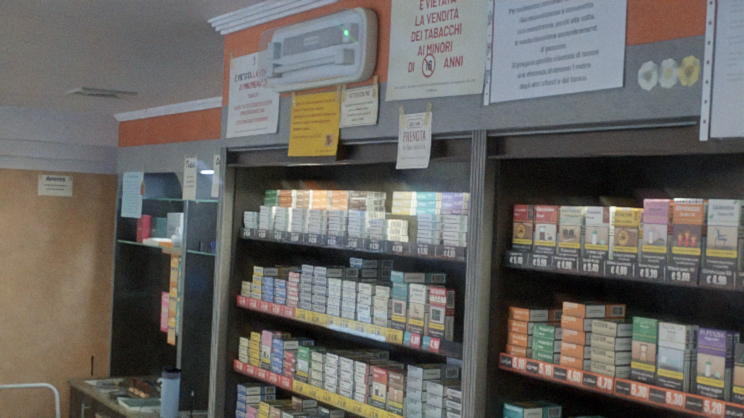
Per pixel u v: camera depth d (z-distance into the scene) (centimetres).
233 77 287.4
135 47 354.3
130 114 615.9
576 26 172.3
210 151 519.5
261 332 285.3
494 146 194.5
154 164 585.4
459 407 205.3
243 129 280.0
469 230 194.6
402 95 215.2
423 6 210.5
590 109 169.1
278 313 270.5
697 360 156.7
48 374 647.2
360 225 239.7
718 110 147.1
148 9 282.7
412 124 212.2
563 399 202.1
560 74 175.2
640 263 165.6
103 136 636.9
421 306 217.8
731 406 150.0
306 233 259.7
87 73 434.3
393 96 218.0
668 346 161.3
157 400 562.2
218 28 292.9
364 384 235.4
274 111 265.1
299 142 252.4
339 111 236.9
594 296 205.5
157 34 324.5
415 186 263.5
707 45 149.3
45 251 645.0
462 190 246.8
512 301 195.7
